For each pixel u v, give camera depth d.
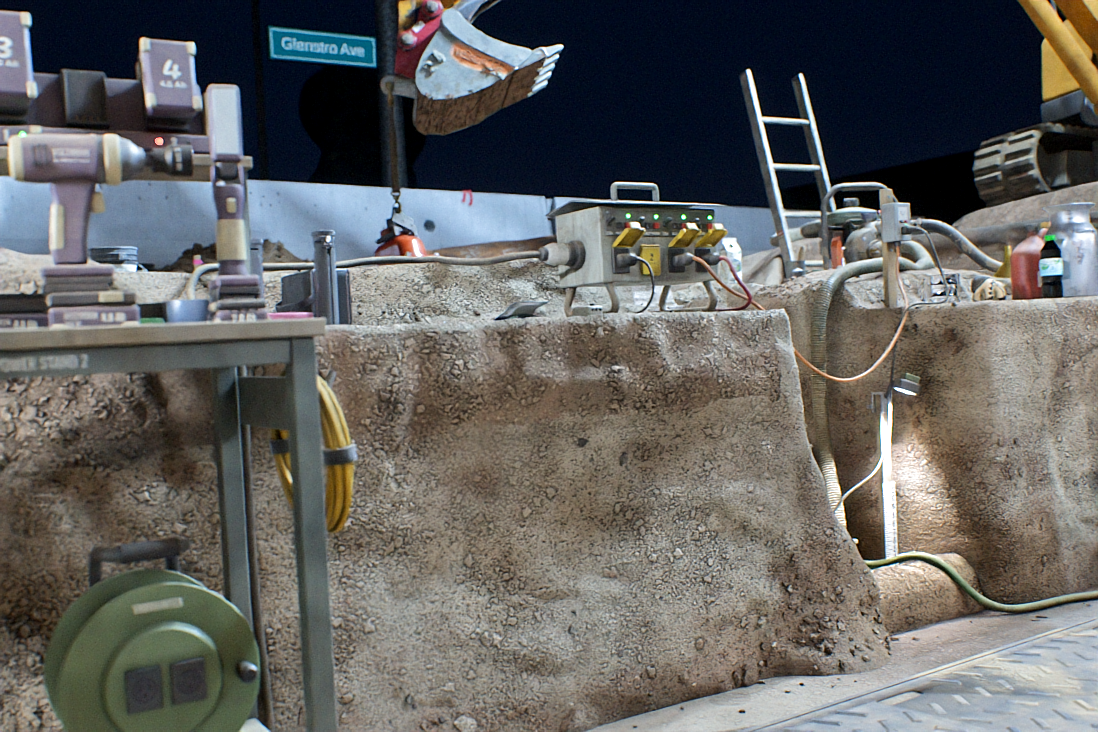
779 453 2.609
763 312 2.607
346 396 2.032
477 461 2.223
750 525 2.565
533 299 2.793
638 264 2.593
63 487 1.809
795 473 2.621
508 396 2.215
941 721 2.172
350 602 2.034
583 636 2.291
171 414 1.882
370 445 2.059
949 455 3.109
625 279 2.573
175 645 1.499
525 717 2.191
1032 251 3.631
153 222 7.692
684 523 2.474
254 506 1.941
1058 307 3.198
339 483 1.565
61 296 1.471
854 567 2.686
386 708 2.049
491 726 2.148
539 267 2.833
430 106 5.319
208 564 1.904
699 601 2.451
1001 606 2.939
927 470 3.173
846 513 3.439
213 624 1.540
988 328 3.034
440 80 5.213
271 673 1.943
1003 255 6.121
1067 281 3.409
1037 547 3.057
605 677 2.292
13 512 1.778
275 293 2.453
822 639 2.566
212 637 1.539
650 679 2.350
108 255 4.385
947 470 3.116
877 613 2.707
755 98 6.417
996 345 3.024
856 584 2.673
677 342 2.434
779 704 2.339
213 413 1.911
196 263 6.440
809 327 3.562
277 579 1.965
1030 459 3.080
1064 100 6.737
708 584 2.476
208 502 1.906
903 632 2.838
